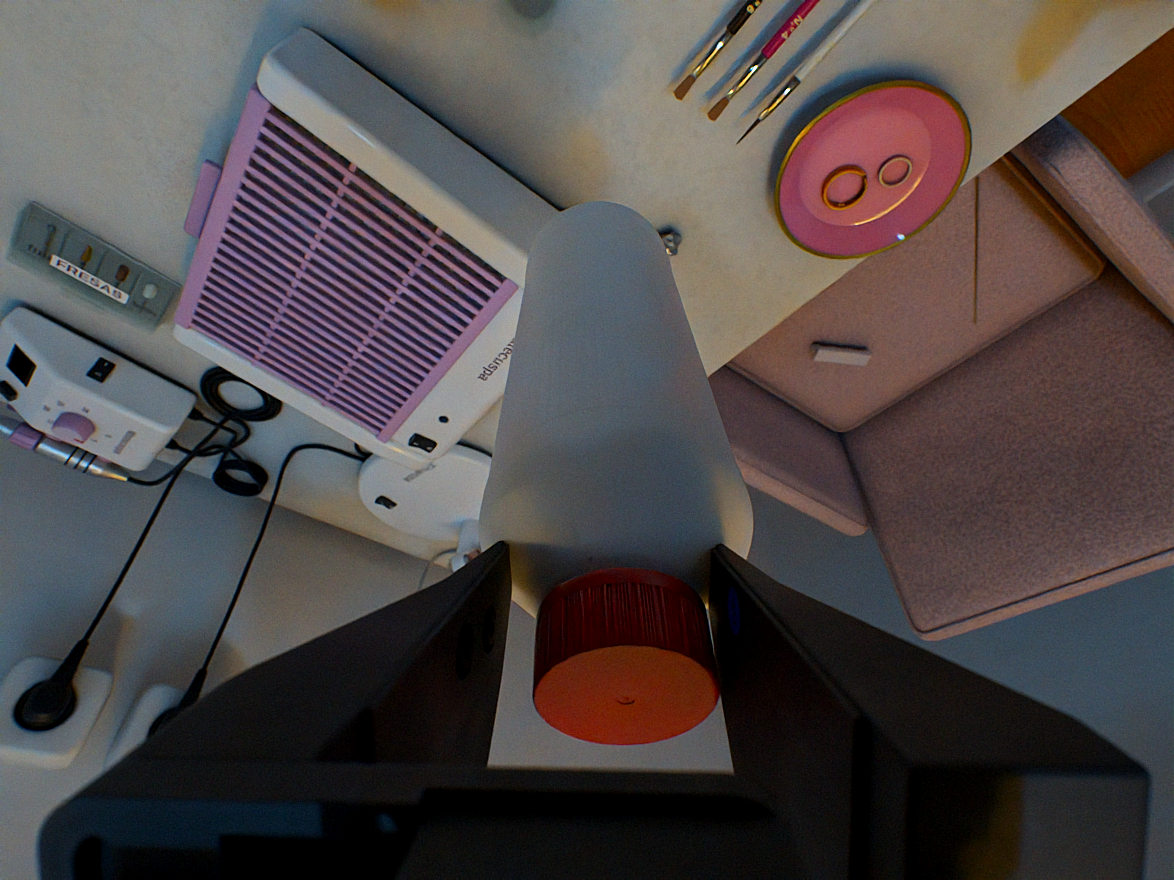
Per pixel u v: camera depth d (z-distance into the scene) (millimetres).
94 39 365
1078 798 52
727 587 110
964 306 835
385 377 451
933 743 55
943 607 839
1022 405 840
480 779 51
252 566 708
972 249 770
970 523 837
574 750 844
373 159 335
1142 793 52
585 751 854
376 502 665
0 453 615
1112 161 1122
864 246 427
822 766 69
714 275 469
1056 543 751
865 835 61
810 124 364
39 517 607
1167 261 583
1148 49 987
